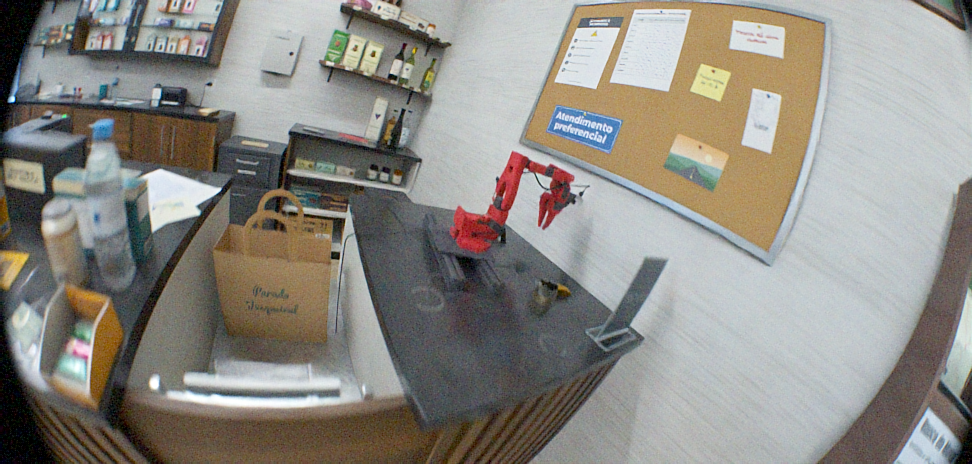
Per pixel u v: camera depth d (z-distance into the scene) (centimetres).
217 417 15.5
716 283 52.7
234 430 17.2
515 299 61.2
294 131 134.9
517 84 118.3
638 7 70.4
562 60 96.3
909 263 14.7
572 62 92.3
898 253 17.5
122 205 13.4
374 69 166.3
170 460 11.0
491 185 124.5
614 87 78.1
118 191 12.3
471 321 48.3
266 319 51.3
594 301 74.8
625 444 61.1
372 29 159.1
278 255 58.9
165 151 84.7
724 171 52.4
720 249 53.0
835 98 29.3
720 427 43.3
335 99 169.1
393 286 48.6
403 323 41.0
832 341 28.2
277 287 50.5
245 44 112.6
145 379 12.5
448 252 62.0
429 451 37.3
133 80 61.5
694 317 55.6
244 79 123.5
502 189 71.7
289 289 52.3
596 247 80.5
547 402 53.9
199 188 42.6
